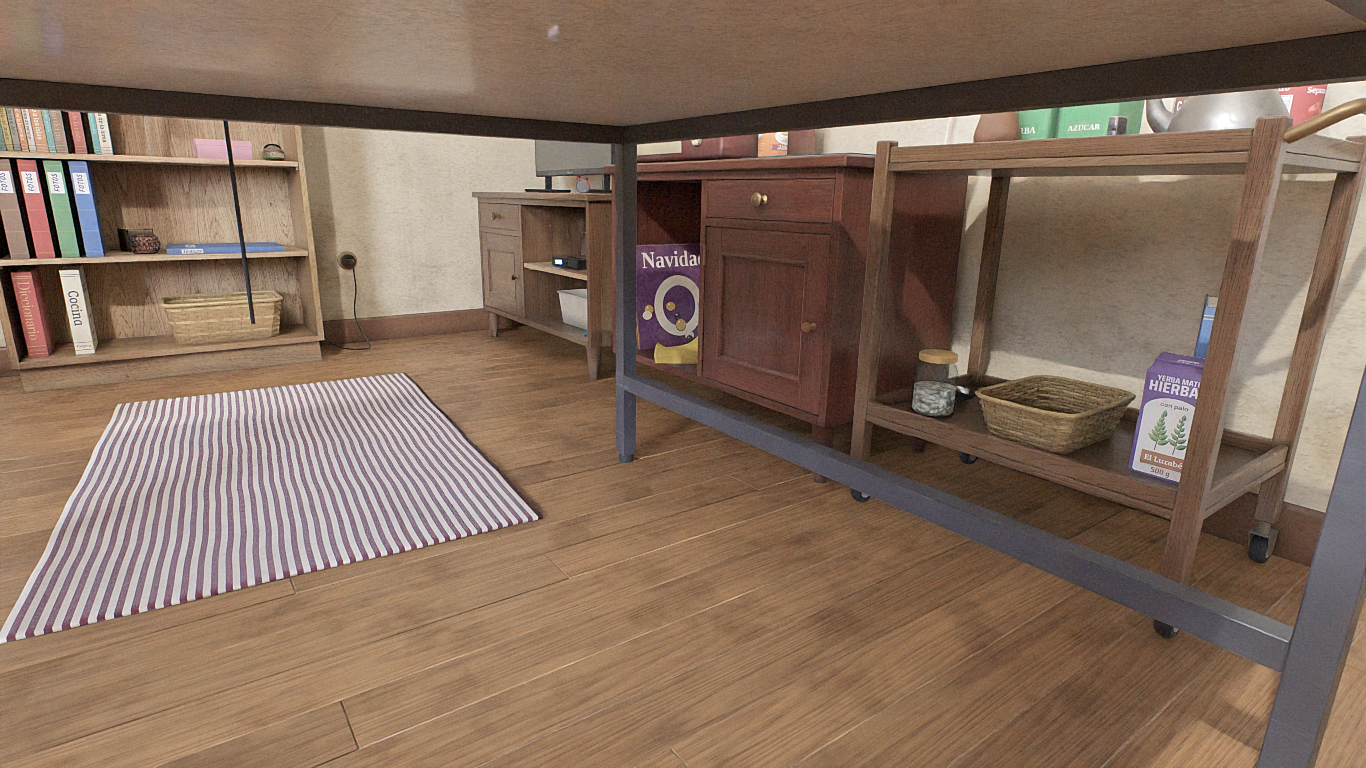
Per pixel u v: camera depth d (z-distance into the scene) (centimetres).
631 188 153.2
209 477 155.3
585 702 89.1
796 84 90.1
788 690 91.8
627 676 94.0
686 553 126.6
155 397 215.5
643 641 101.4
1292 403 117.4
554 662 96.6
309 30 63.8
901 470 166.8
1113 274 145.9
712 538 132.2
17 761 78.6
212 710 86.8
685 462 169.7
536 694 90.4
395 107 121.7
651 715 87.1
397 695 89.8
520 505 142.9
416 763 79.2
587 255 230.0
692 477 160.7
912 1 51.4
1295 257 122.2
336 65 81.5
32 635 100.1
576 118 134.9
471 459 167.0
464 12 56.5
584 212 282.4
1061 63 73.7
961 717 87.5
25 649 97.6
